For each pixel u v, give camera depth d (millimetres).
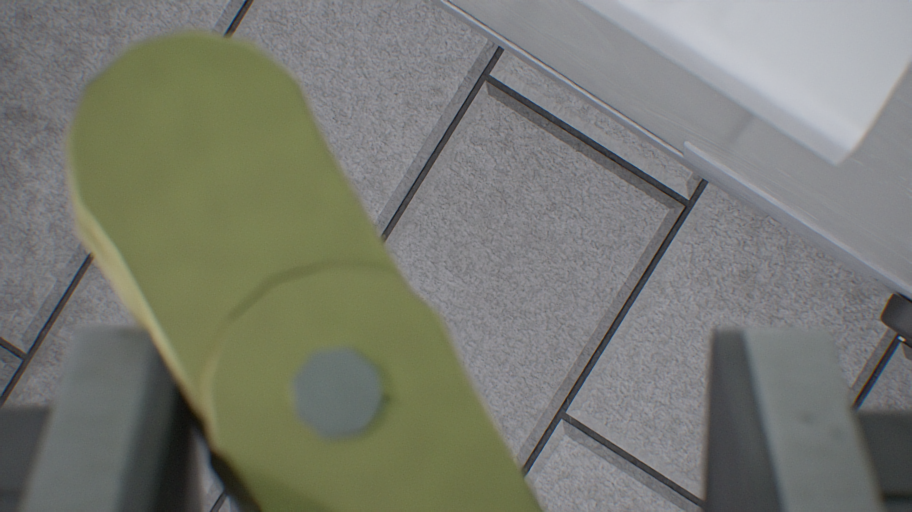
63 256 1097
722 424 153
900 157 594
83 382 150
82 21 1100
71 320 1096
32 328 1098
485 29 1010
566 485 1077
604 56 820
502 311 1081
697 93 747
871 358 1069
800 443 143
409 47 1089
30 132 1100
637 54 748
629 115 992
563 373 1078
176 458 149
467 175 1084
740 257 1074
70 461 141
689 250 1076
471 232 1083
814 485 139
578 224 1080
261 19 1094
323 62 1091
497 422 1080
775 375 151
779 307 1072
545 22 836
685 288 1075
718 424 155
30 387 1096
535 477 1079
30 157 1100
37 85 1100
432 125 1087
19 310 1098
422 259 1084
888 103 523
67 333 1096
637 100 902
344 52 1091
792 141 709
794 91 257
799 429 145
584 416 1078
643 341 1076
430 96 1087
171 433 147
